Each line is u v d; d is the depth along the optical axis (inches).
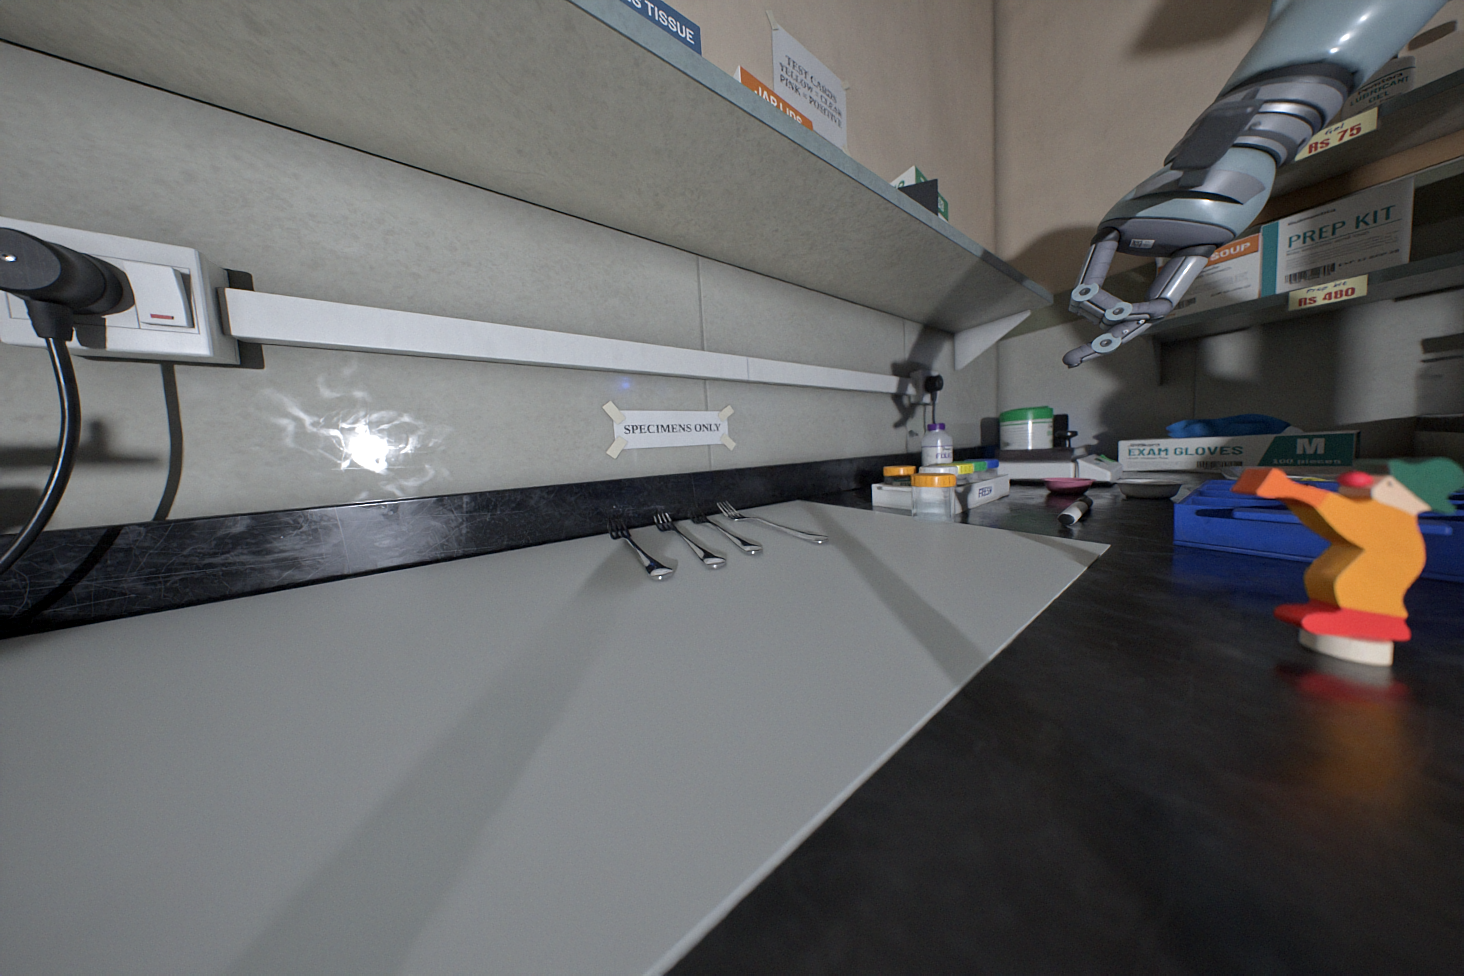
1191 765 3.34
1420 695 4.00
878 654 5.34
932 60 32.87
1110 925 2.29
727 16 20.04
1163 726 3.79
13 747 4.47
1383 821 2.79
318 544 10.90
